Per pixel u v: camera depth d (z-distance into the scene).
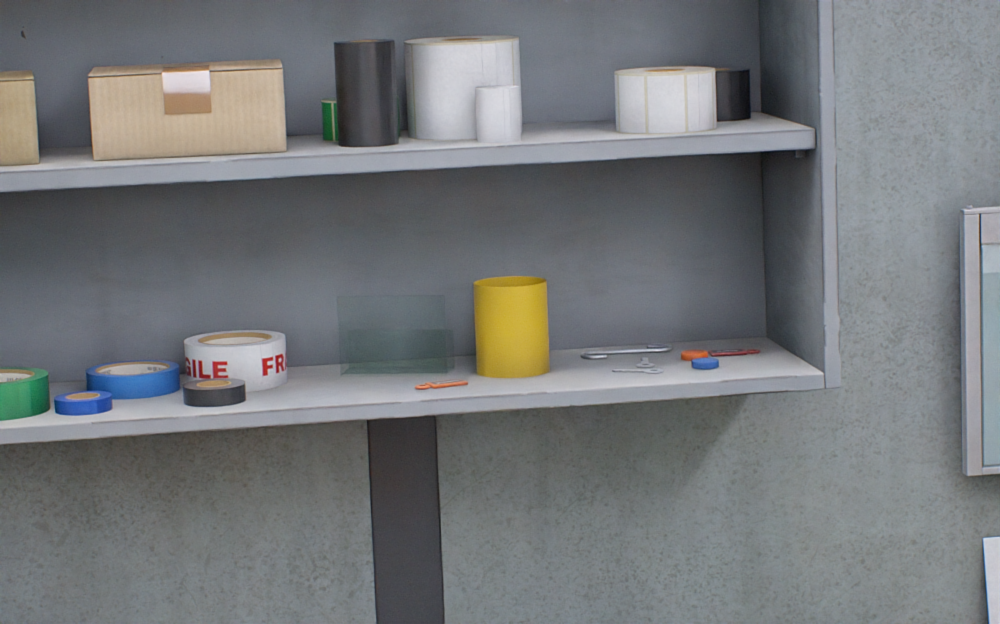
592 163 3.041
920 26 3.100
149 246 2.977
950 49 3.110
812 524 3.170
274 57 2.967
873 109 3.106
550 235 3.046
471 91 2.846
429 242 3.025
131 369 2.946
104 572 3.047
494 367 2.903
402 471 3.083
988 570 3.203
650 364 2.939
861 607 3.195
